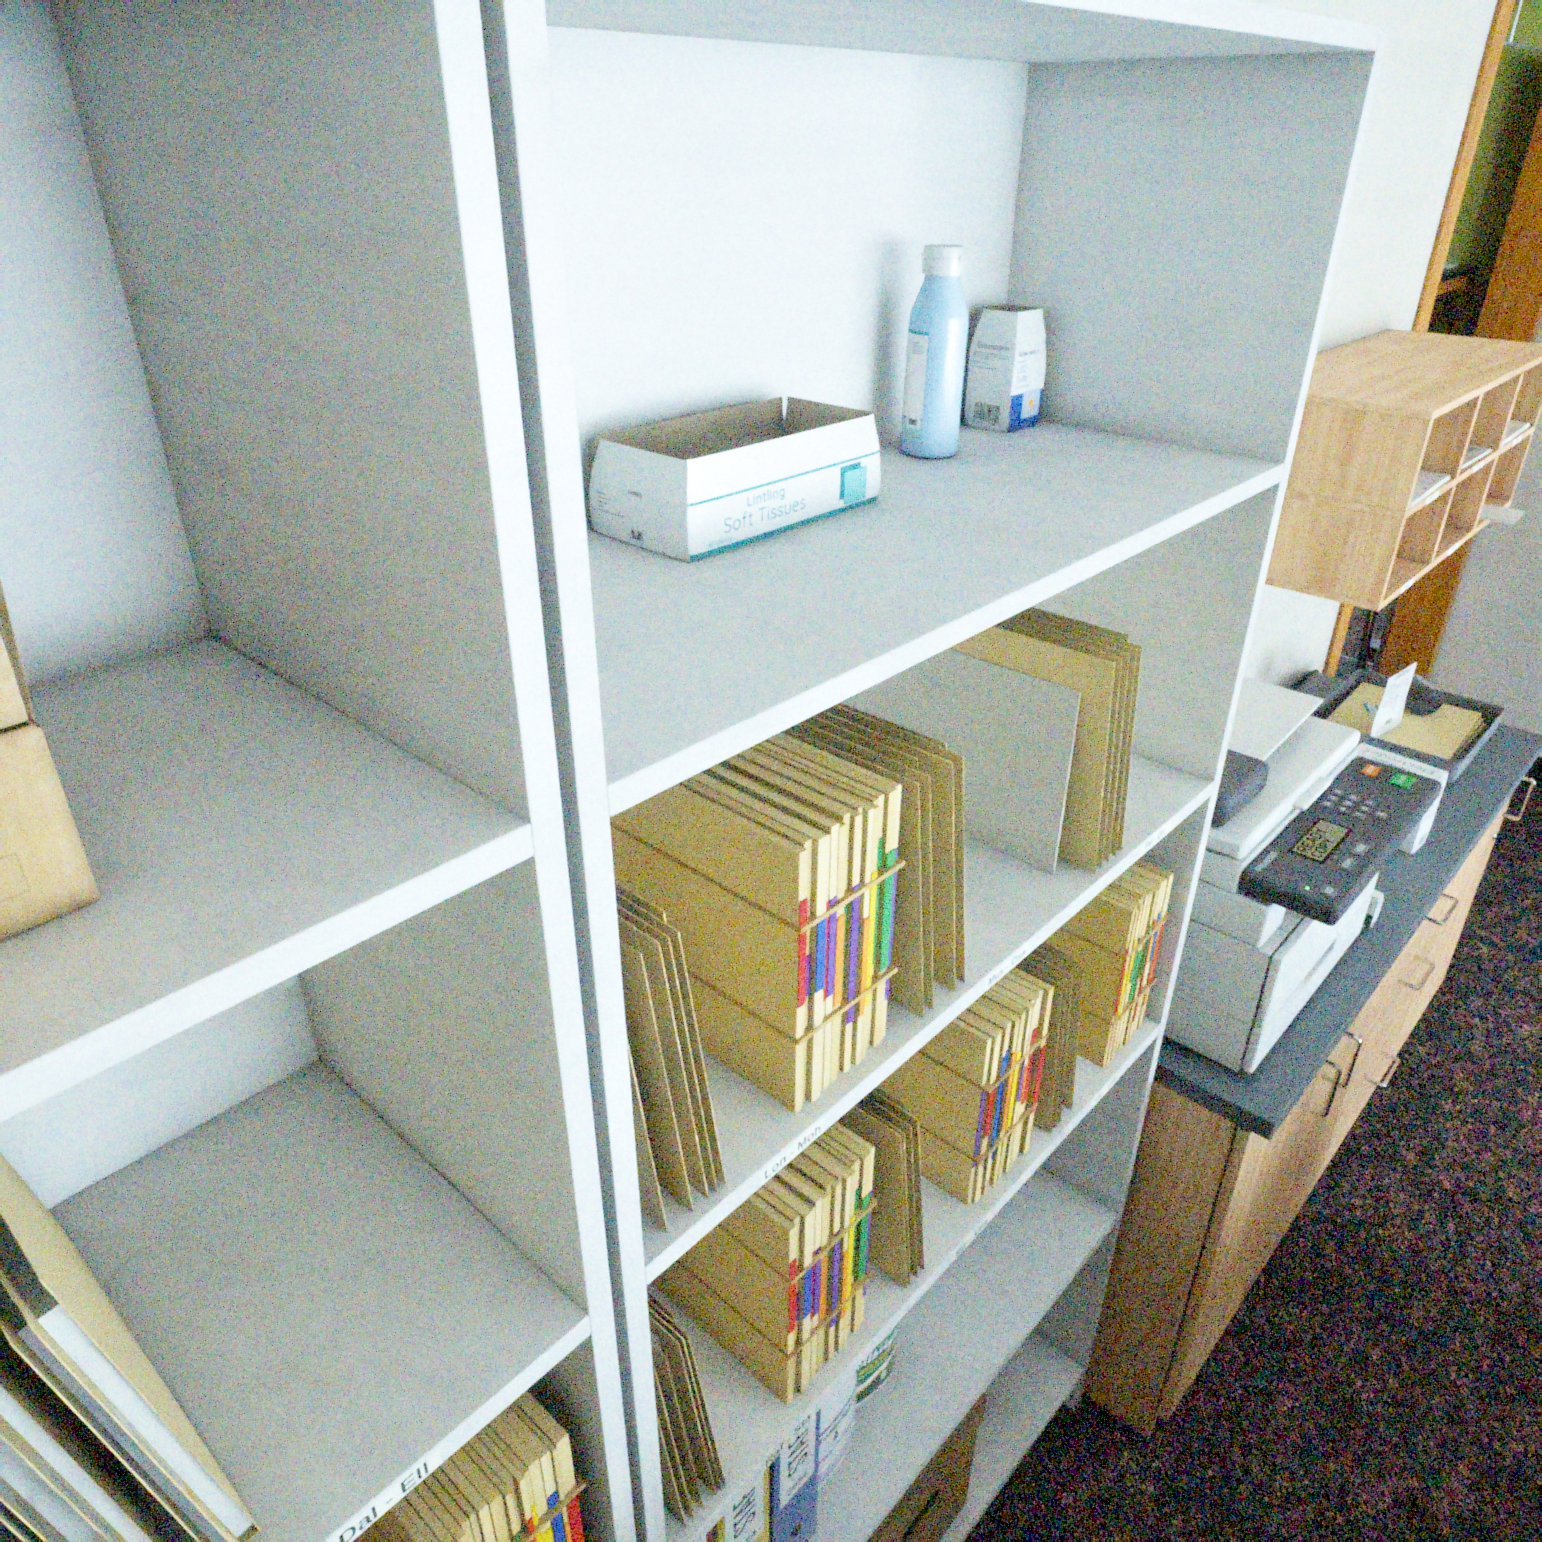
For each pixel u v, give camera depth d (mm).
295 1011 875
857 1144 991
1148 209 1123
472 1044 681
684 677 677
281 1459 633
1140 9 680
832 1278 1009
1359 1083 2189
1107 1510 1751
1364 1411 1889
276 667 676
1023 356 1194
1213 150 1064
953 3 611
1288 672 2573
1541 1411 1890
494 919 599
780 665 693
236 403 585
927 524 942
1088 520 953
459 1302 718
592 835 568
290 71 447
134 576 684
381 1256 747
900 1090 1229
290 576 617
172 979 435
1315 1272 2118
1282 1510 1752
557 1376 794
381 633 568
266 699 648
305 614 621
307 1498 615
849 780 822
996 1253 1593
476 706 530
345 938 478
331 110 438
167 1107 821
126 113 553
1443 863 1979
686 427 954
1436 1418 1879
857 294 1075
